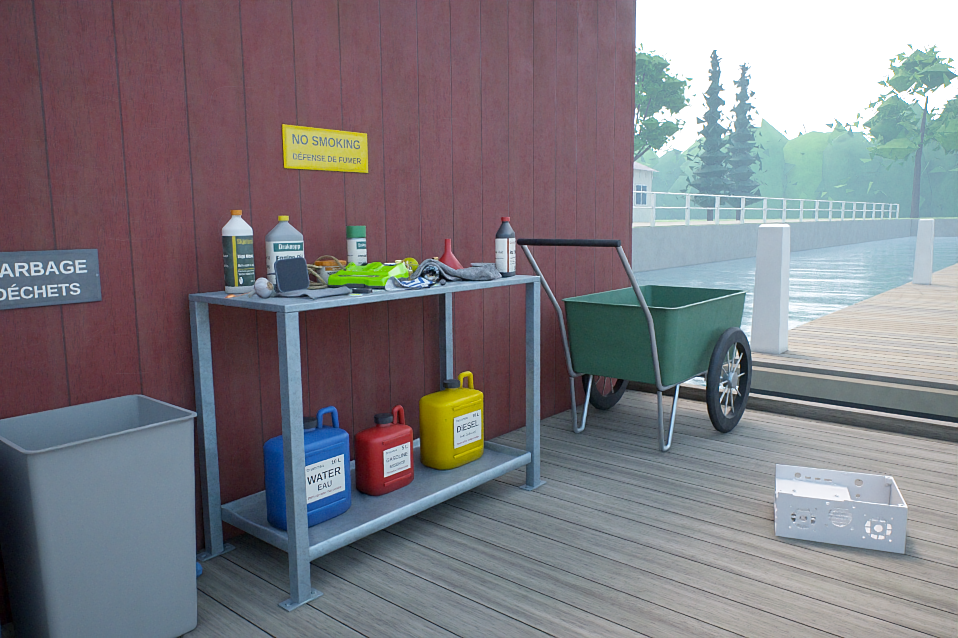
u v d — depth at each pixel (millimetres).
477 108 3025
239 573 2052
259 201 2262
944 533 2263
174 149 2038
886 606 1844
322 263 2315
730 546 2188
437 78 2827
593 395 3619
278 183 2309
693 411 3716
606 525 2347
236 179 2194
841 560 2092
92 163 1873
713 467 2881
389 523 2120
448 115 2892
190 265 2103
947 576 1993
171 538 1692
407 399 2843
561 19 3441
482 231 3115
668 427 3437
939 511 2431
